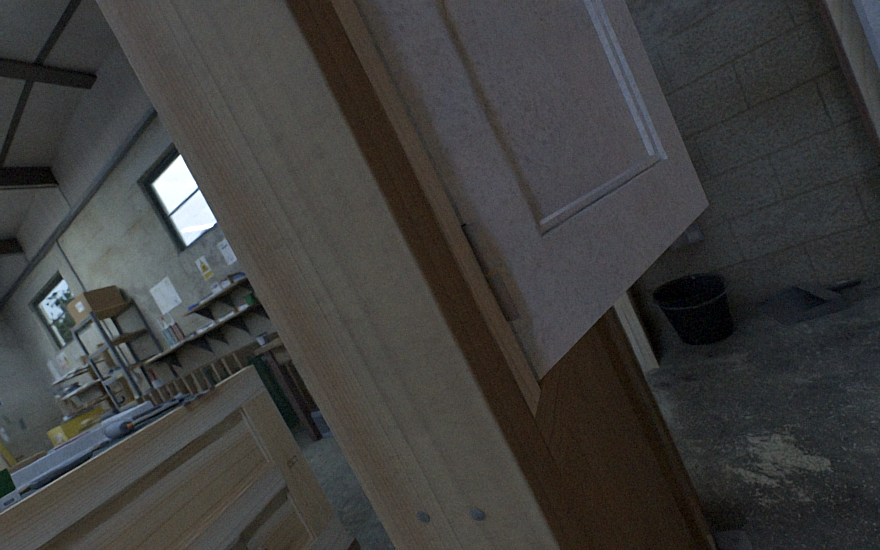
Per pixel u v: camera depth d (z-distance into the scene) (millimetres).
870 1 1124
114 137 3365
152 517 964
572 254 316
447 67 275
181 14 196
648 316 2013
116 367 3999
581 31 428
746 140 1647
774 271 1740
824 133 1543
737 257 1781
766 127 1609
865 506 832
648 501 521
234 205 220
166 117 221
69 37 2782
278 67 181
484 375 198
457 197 256
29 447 5327
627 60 451
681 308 1625
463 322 200
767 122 1603
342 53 198
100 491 891
